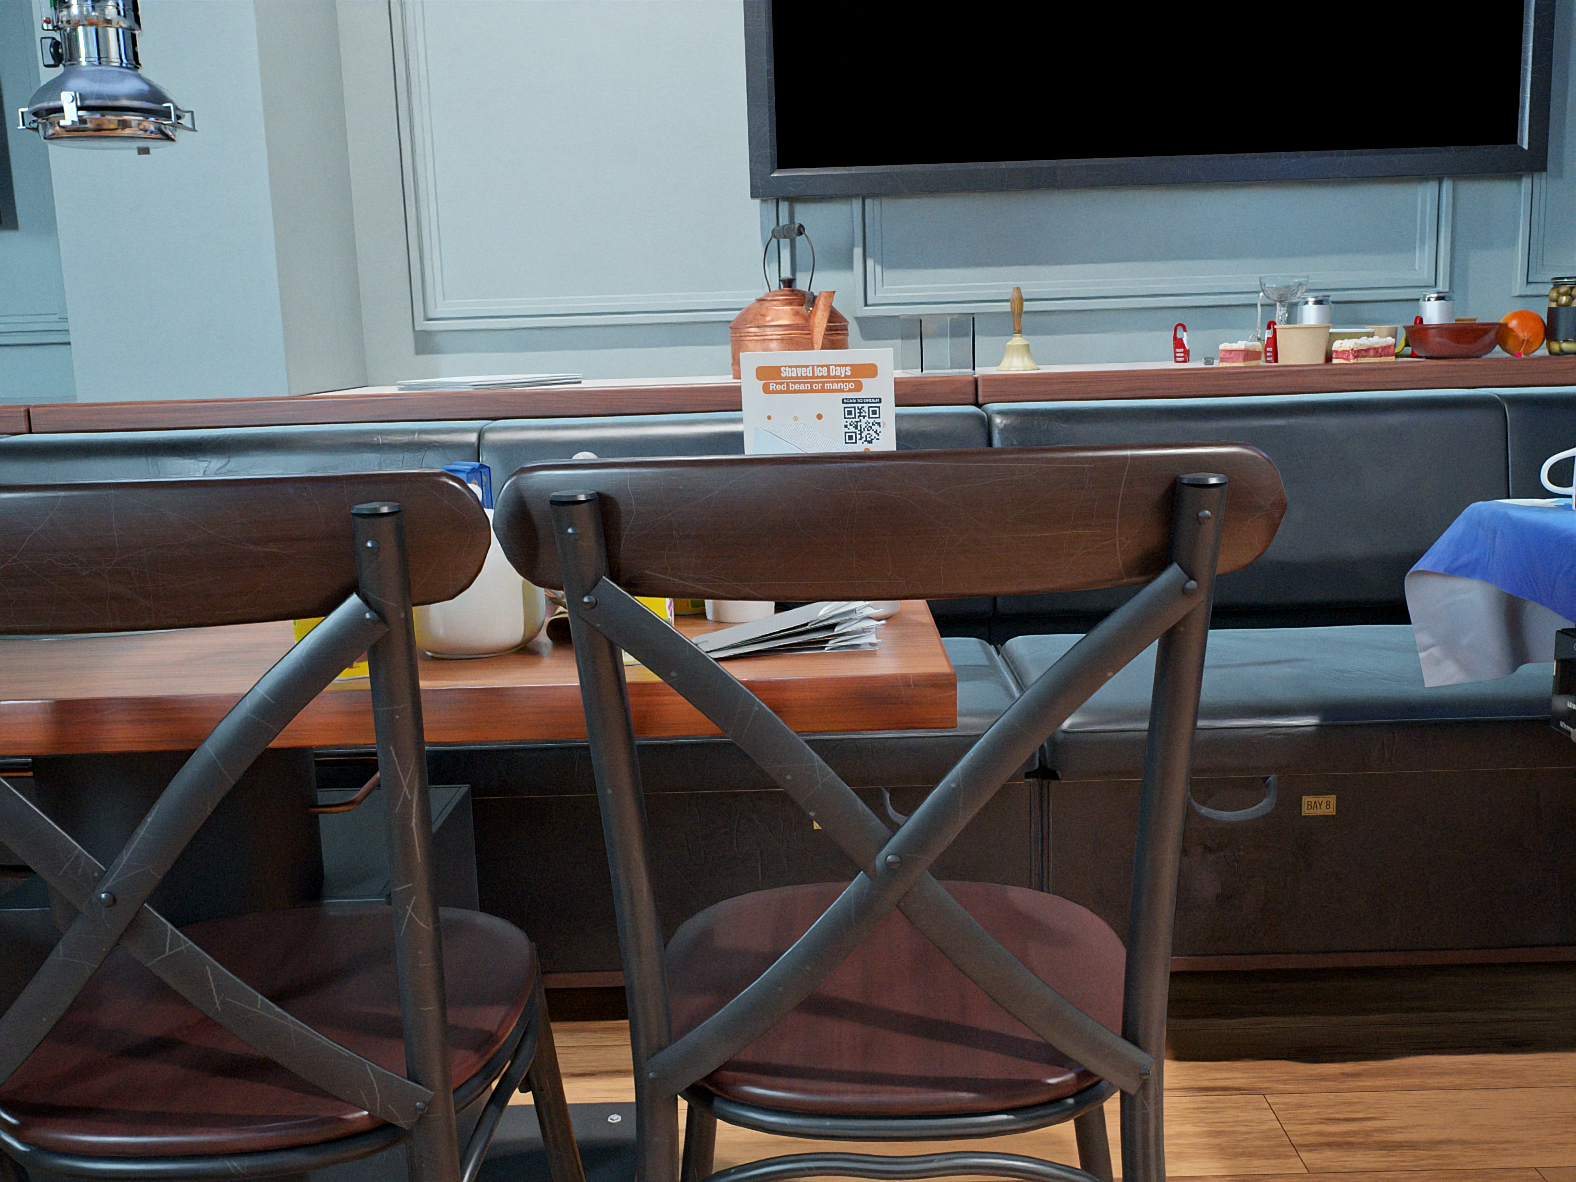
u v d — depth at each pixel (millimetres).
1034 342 3167
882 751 1990
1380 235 3124
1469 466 2482
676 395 2685
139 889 915
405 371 3187
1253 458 901
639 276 3149
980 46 2997
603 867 2059
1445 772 2027
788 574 900
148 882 913
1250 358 2761
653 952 1011
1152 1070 1017
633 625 909
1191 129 3022
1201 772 2005
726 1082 1057
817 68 3006
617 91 3084
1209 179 3023
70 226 2665
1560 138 3088
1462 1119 1836
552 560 931
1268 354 2856
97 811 1364
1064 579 900
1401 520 2483
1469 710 1987
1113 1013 1135
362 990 1225
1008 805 2039
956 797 926
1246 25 2986
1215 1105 1887
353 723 1048
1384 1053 2005
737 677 1045
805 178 3028
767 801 2041
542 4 3056
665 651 912
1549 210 3113
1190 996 2190
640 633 910
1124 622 895
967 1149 1805
